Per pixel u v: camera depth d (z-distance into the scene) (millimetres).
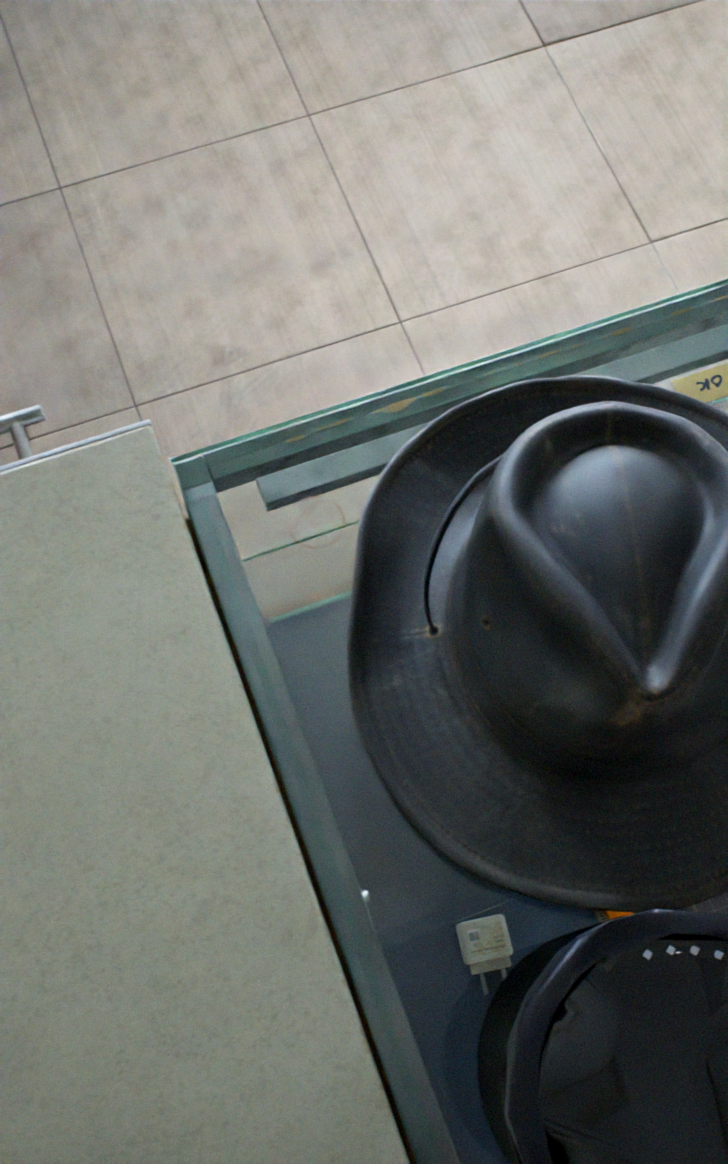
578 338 823
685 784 678
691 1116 479
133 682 731
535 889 670
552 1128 471
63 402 1870
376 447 795
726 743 688
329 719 1096
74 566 757
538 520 649
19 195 2006
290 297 1936
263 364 1894
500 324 1917
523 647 654
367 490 1817
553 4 2148
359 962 682
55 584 753
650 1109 479
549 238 1975
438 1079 990
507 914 1036
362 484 1820
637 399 787
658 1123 477
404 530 761
